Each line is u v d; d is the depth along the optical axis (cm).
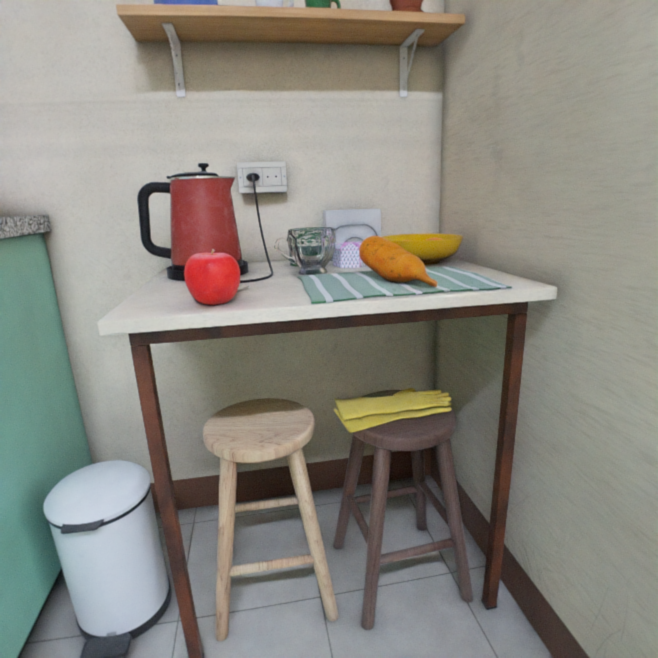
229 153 110.3
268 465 136.2
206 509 134.9
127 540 89.0
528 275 85.9
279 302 70.4
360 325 73.8
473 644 90.3
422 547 96.0
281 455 85.8
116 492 88.8
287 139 111.8
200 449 130.7
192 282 66.8
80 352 116.9
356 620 96.9
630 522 65.1
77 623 95.0
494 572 95.2
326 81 109.7
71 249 109.7
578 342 73.6
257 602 102.3
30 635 94.5
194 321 65.2
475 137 100.9
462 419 120.5
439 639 91.7
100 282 113.0
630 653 66.3
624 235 62.4
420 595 102.6
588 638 75.8
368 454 141.6
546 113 76.3
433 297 71.0
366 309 69.5
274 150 111.9
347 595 103.4
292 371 129.2
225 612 92.3
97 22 97.6
